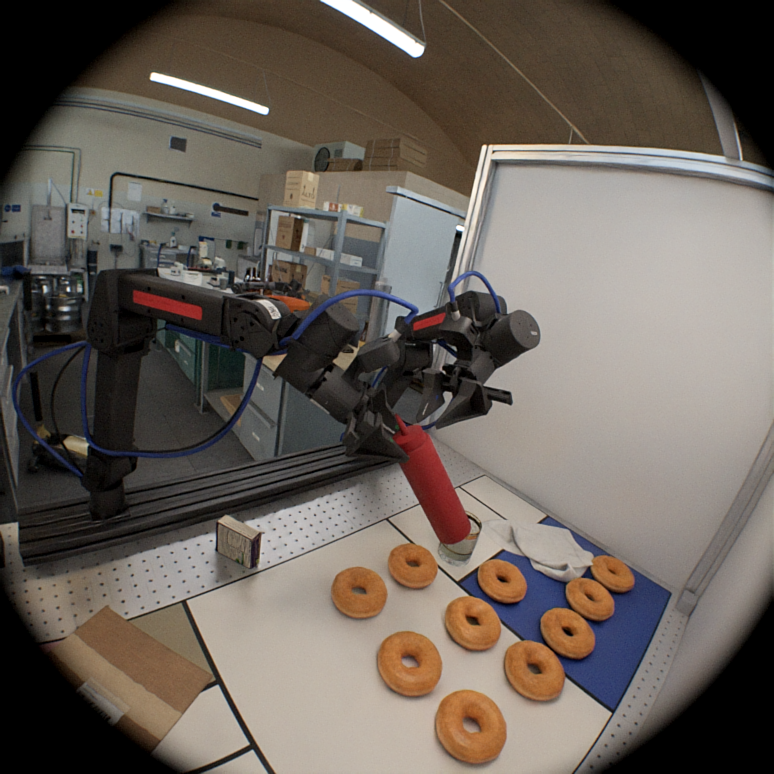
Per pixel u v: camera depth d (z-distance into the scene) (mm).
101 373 552
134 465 664
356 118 7972
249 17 5665
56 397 2727
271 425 2072
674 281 799
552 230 998
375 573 694
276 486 869
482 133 9041
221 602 605
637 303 863
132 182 5756
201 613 576
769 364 675
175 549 684
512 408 1133
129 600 561
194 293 471
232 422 576
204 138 6224
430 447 505
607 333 921
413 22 5582
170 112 5673
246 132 6646
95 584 567
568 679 581
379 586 666
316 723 461
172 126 5815
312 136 7502
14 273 2512
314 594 664
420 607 682
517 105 7417
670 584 837
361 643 591
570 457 1015
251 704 465
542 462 1076
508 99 7328
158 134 5726
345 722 470
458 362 582
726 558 700
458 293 1196
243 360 3289
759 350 688
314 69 6958
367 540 821
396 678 514
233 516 804
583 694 555
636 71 5075
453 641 625
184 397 3221
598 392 949
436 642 618
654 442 858
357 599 630
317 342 436
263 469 919
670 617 739
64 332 3647
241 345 465
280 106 6848
